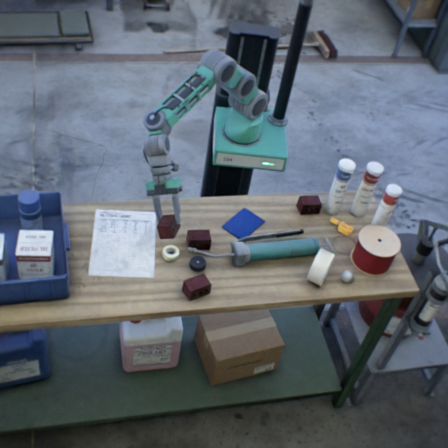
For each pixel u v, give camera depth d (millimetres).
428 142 4366
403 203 3904
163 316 2038
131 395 2632
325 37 5020
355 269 2253
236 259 2161
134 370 2694
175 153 3934
